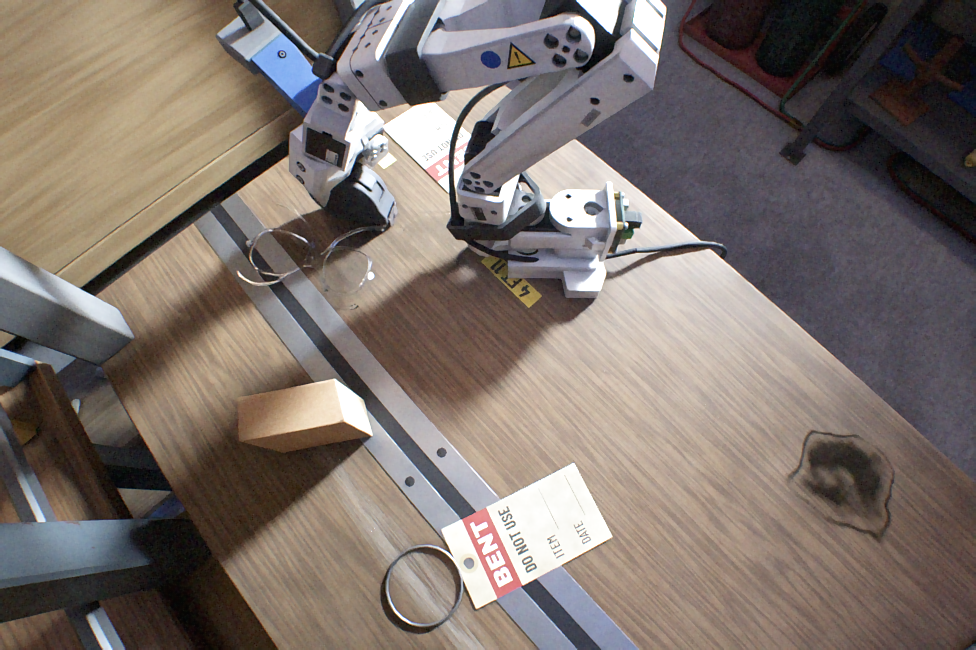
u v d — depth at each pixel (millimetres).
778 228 1427
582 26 185
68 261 445
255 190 451
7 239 388
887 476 353
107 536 293
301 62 298
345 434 341
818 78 1662
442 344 395
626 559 336
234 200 447
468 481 356
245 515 347
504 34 199
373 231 433
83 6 318
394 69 226
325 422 302
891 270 1376
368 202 398
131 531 316
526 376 385
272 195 449
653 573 332
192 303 409
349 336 397
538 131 243
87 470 393
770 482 353
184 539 364
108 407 776
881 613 319
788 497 349
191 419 372
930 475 353
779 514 345
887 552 333
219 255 425
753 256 1392
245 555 336
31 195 379
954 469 354
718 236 1416
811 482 353
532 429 370
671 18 1770
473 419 373
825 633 315
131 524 322
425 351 392
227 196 580
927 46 1378
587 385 382
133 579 310
